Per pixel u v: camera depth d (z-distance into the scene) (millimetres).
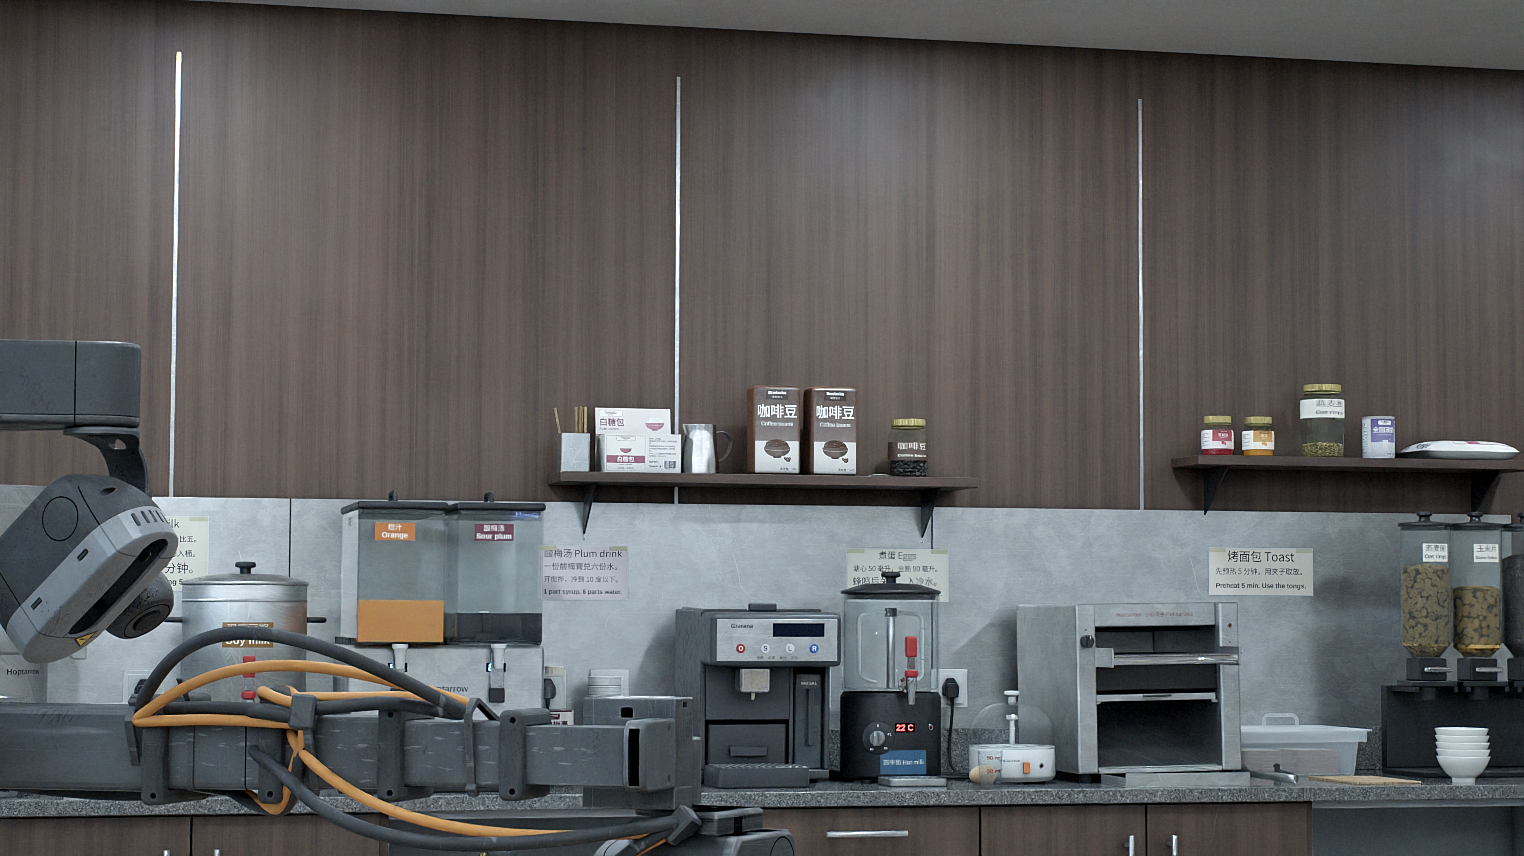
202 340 6177
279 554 6177
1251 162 6773
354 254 6265
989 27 6470
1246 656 6680
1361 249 6824
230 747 1545
